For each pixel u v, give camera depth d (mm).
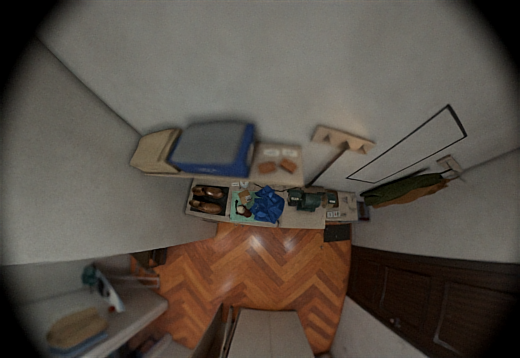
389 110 187
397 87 117
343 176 702
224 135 326
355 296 1022
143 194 455
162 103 246
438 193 347
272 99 277
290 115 329
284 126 383
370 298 766
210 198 914
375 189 769
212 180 973
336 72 159
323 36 91
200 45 114
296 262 1492
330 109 271
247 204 898
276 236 1630
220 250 1544
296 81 211
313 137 392
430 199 423
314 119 326
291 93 249
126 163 325
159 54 100
